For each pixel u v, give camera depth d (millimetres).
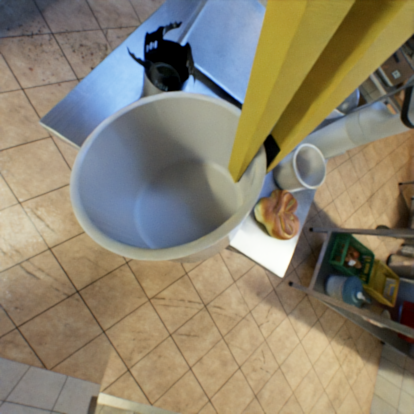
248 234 487
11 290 932
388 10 57
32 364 940
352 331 1937
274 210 473
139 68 409
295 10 51
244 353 1419
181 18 461
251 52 541
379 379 2007
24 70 1027
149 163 187
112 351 1081
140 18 1313
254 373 1439
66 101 349
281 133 108
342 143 482
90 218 103
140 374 1129
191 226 176
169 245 170
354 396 1867
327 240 1570
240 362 1399
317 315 1757
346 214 2061
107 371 1063
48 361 966
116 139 142
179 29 457
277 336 1554
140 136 157
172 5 454
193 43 466
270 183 531
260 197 513
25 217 977
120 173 159
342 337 1869
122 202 163
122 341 1105
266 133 90
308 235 1798
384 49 65
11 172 970
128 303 1135
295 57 59
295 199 515
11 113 989
